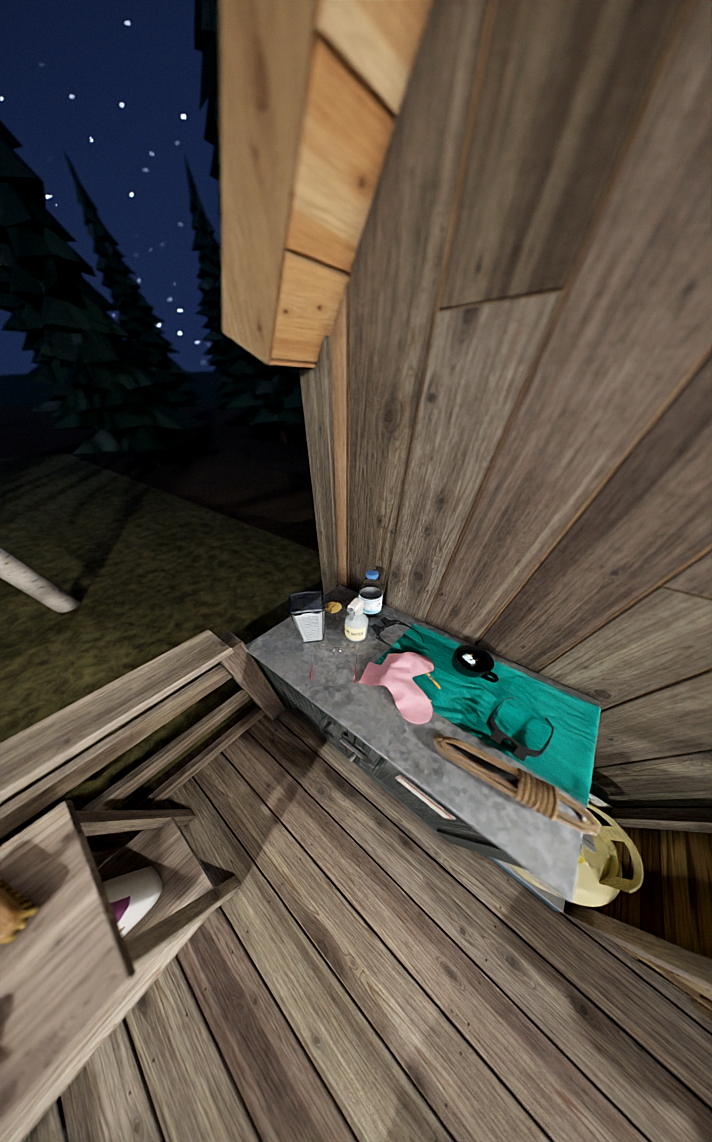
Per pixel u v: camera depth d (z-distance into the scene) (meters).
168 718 0.840
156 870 0.845
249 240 0.431
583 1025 0.736
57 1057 0.376
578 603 0.623
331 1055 0.705
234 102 0.342
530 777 0.573
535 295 0.386
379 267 0.465
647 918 0.736
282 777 1.217
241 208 0.410
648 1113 0.646
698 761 0.693
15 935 0.461
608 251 0.328
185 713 1.475
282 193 0.369
